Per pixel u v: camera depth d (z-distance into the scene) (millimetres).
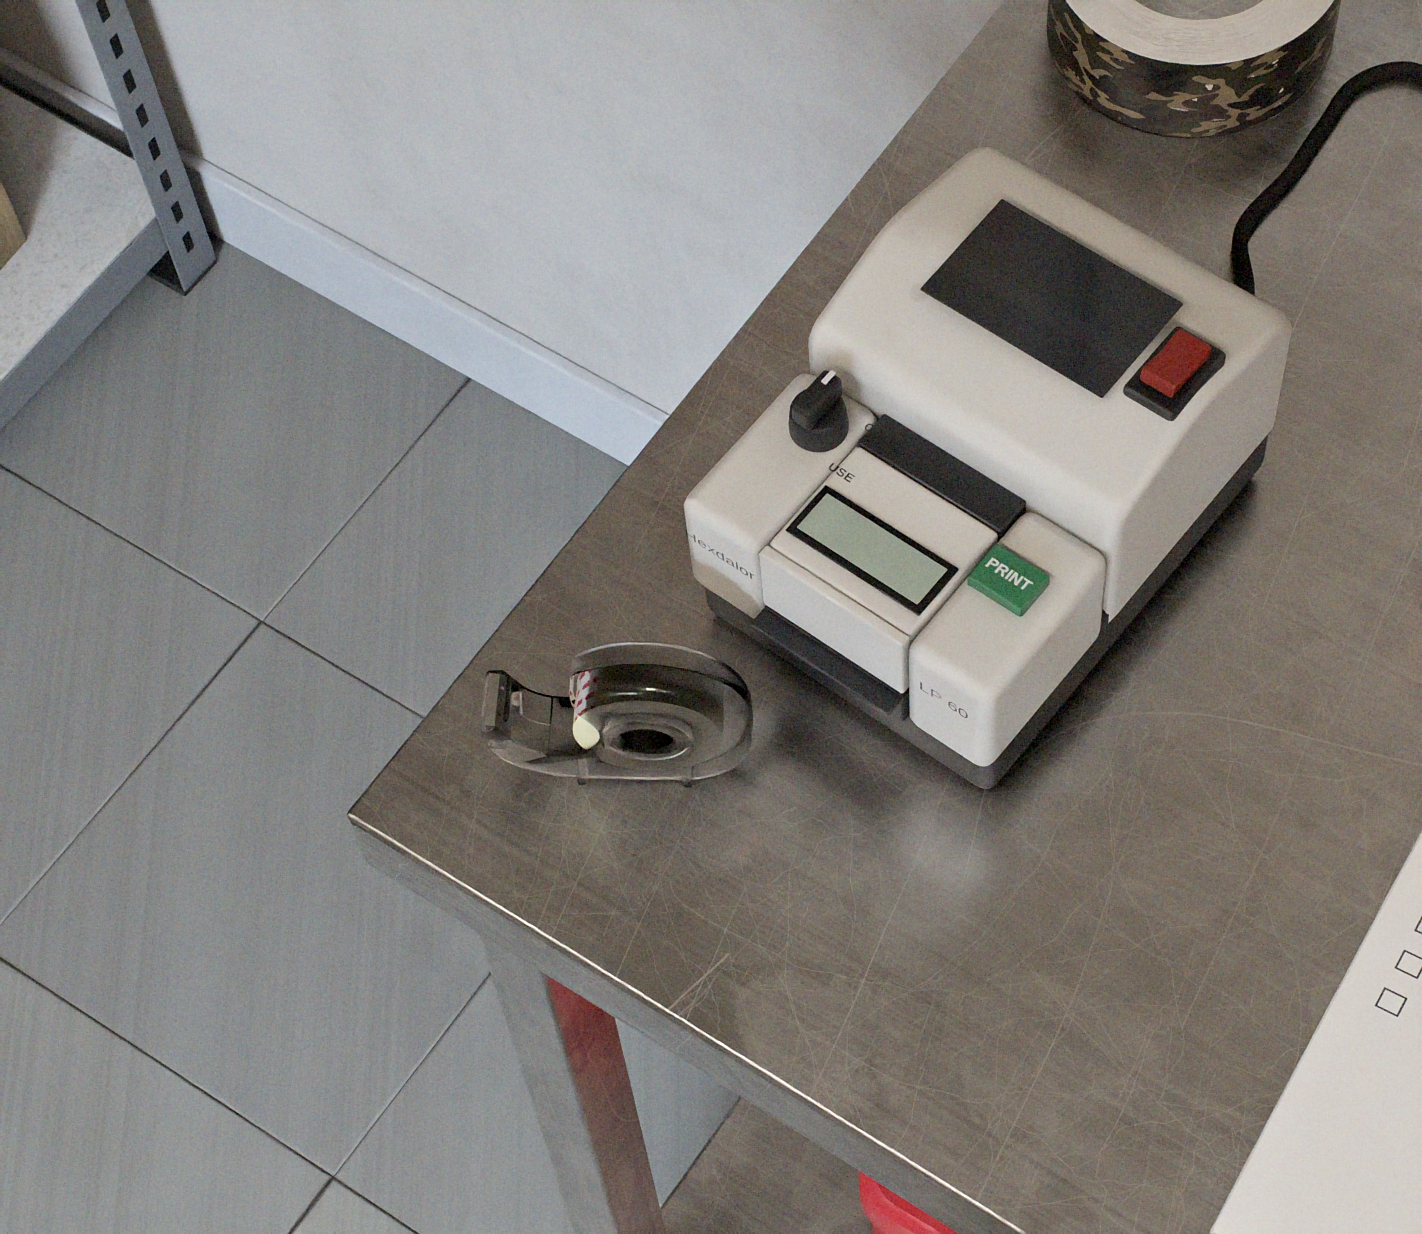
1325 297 1254
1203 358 1084
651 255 2040
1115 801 1150
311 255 2337
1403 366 1236
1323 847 1136
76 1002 2110
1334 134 1293
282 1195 2035
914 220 1129
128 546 2286
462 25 1951
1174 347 1086
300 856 2155
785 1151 1822
